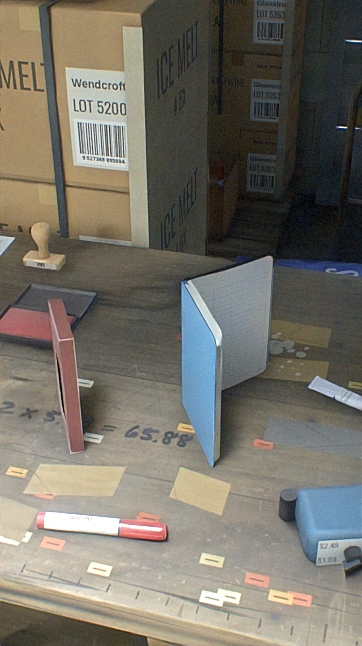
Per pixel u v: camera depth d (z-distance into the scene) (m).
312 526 0.819
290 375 1.087
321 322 1.190
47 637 1.518
